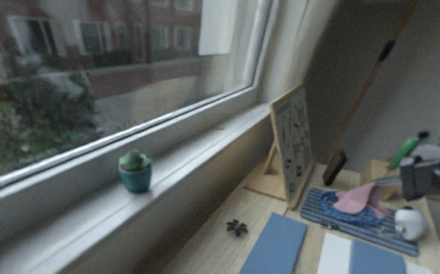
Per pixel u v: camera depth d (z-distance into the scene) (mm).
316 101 1262
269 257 499
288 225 584
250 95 989
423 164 486
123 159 426
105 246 408
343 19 1029
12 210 330
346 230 583
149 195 429
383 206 644
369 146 1226
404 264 469
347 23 1028
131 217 381
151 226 527
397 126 1113
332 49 1106
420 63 961
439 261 498
